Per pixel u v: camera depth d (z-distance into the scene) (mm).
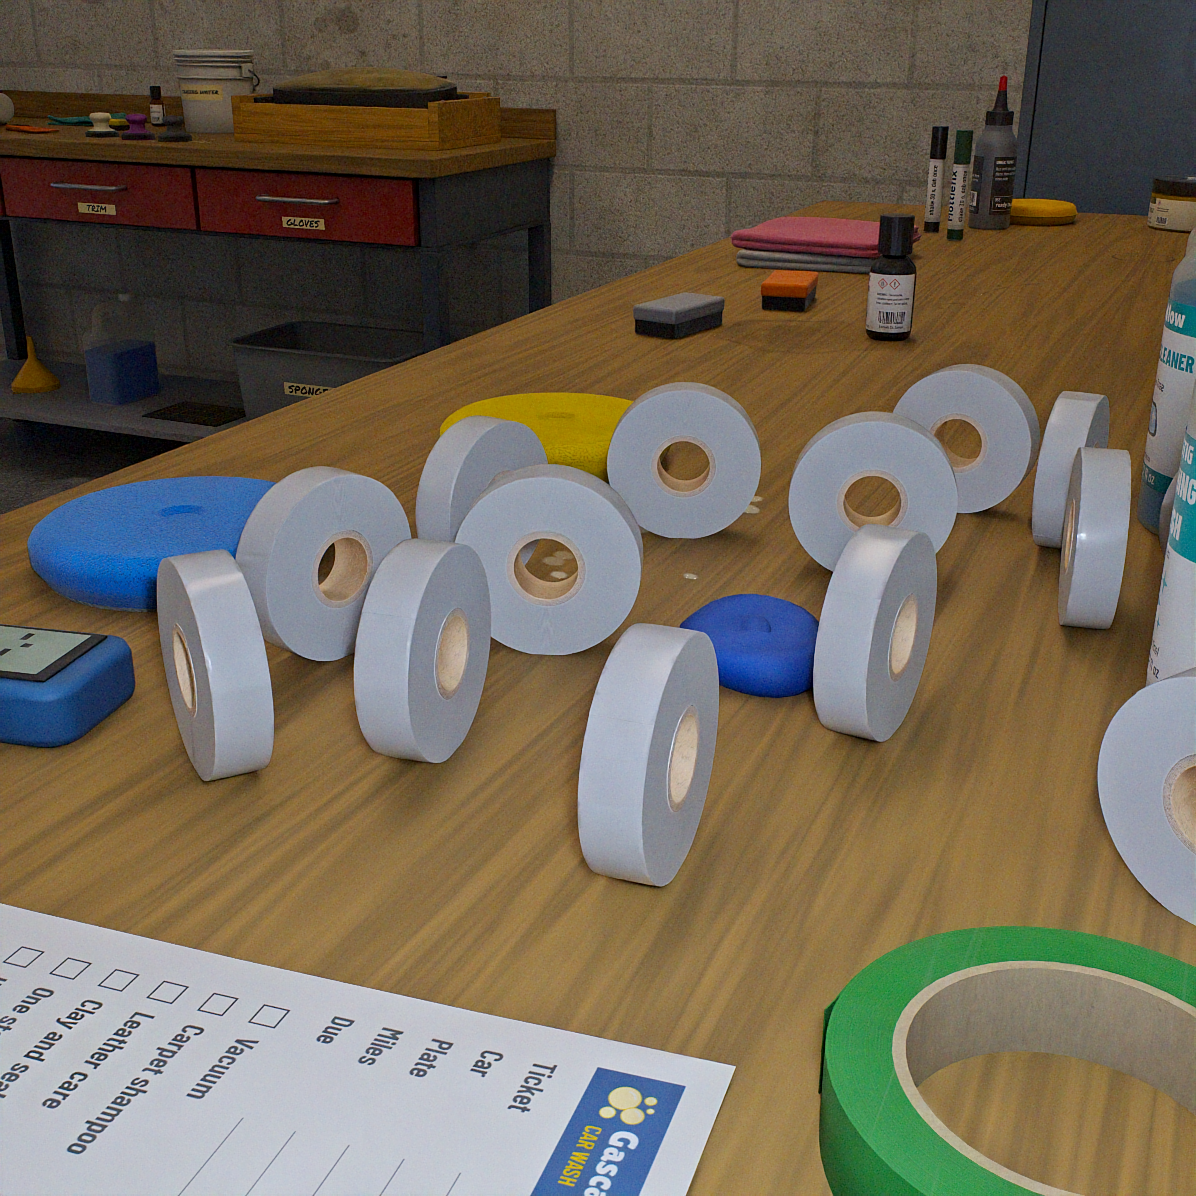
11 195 3488
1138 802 427
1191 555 490
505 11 3503
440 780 497
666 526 732
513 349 1159
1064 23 2097
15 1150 334
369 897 431
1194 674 405
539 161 3493
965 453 884
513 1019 378
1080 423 681
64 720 513
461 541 582
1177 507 498
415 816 475
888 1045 331
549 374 1077
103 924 417
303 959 402
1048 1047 367
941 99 3184
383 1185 323
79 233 4228
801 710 550
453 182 3129
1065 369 1102
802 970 399
